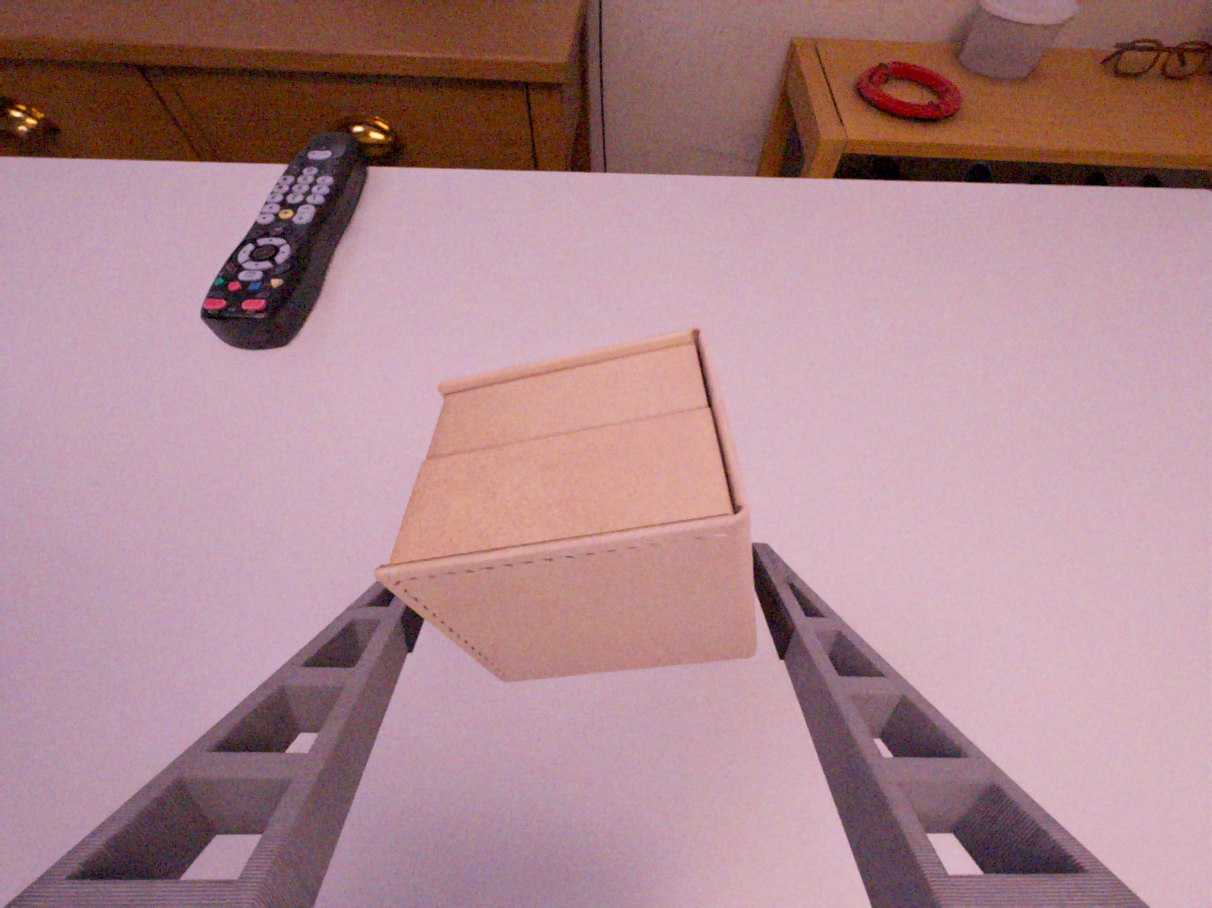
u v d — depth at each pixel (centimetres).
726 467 8.5
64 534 25.4
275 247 33.3
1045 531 26.3
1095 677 22.6
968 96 68.0
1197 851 19.3
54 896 5.5
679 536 7.9
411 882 18.5
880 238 39.0
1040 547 25.8
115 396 30.0
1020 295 35.8
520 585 9.1
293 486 27.0
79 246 37.2
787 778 20.4
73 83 60.3
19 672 22.1
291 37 56.0
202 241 37.7
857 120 64.2
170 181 41.7
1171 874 19.0
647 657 11.8
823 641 10.2
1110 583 24.8
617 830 19.4
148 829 6.4
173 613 23.5
